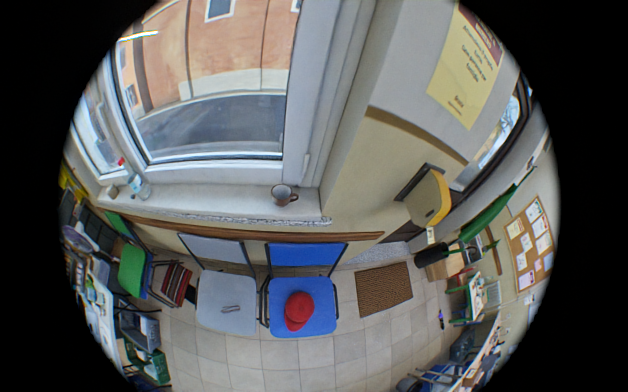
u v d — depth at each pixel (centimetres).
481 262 102.5
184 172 34.5
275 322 65.0
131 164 24.0
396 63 11.4
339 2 6.0
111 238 59.0
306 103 24.1
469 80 7.5
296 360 75.6
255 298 71.4
